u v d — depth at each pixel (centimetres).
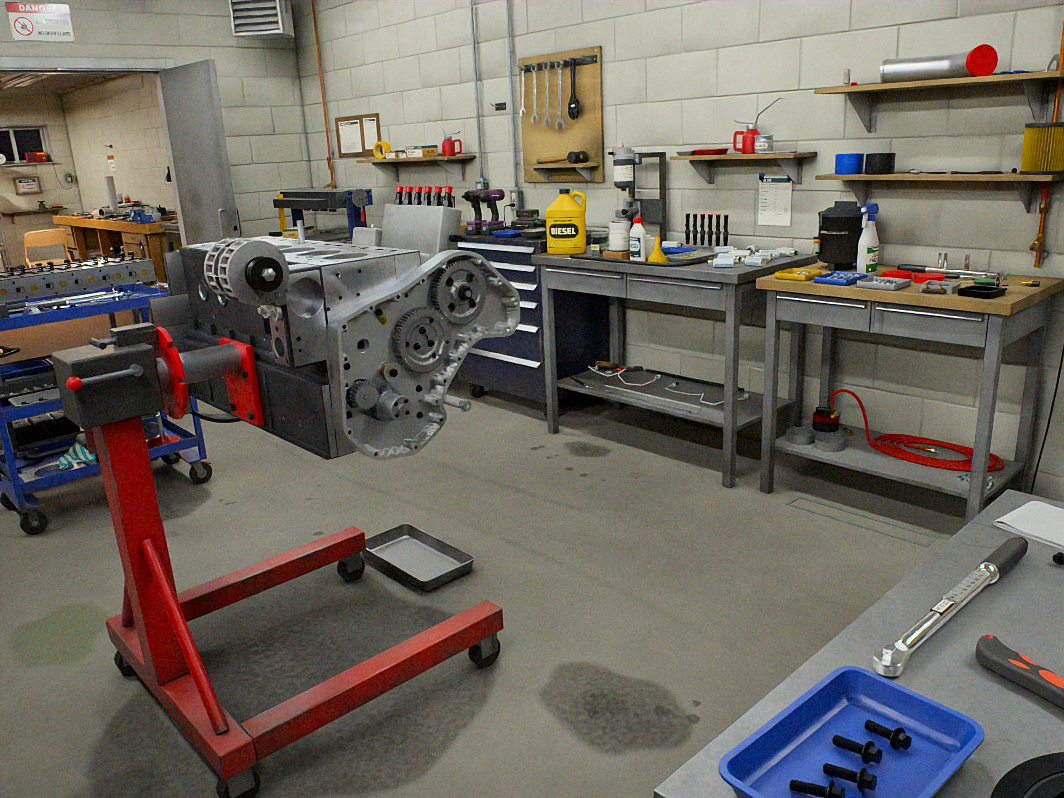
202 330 232.5
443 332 196.6
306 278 177.0
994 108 290.8
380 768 199.0
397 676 211.5
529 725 211.4
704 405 370.1
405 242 211.2
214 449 424.3
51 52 513.8
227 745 183.4
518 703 220.0
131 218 744.1
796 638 241.6
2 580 299.1
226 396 222.4
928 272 308.2
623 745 202.6
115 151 966.0
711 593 267.9
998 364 263.0
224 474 390.1
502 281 204.5
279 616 267.4
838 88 306.0
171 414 200.0
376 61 550.8
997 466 303.5
